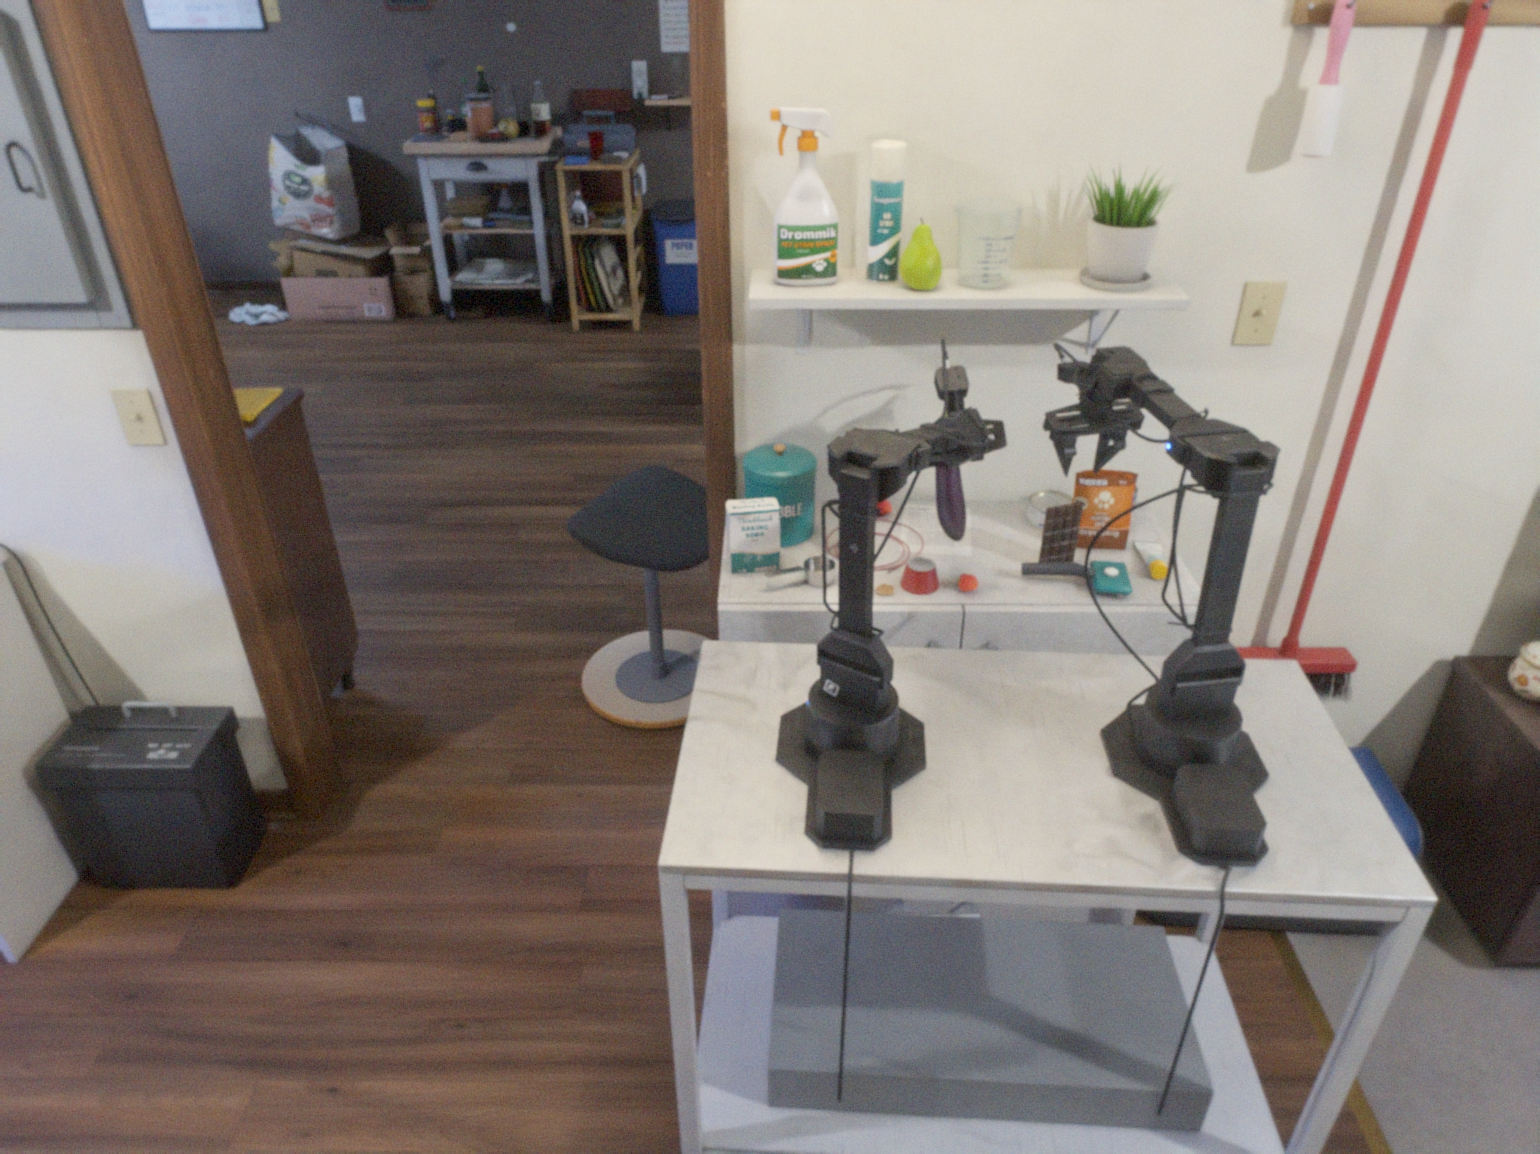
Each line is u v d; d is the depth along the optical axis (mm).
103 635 2273
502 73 5389
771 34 1662
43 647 2291
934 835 1344
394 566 3499
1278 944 2215
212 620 2250
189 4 5233
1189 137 1734
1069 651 1776
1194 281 1856
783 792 1409
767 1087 1717
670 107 5463
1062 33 1658
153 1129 1887
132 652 2296
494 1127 1888
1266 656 2193
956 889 1297
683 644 3076
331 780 2587
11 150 1724
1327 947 2210
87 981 2148
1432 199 1781
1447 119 1666
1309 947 2210
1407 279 1851
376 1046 2023
